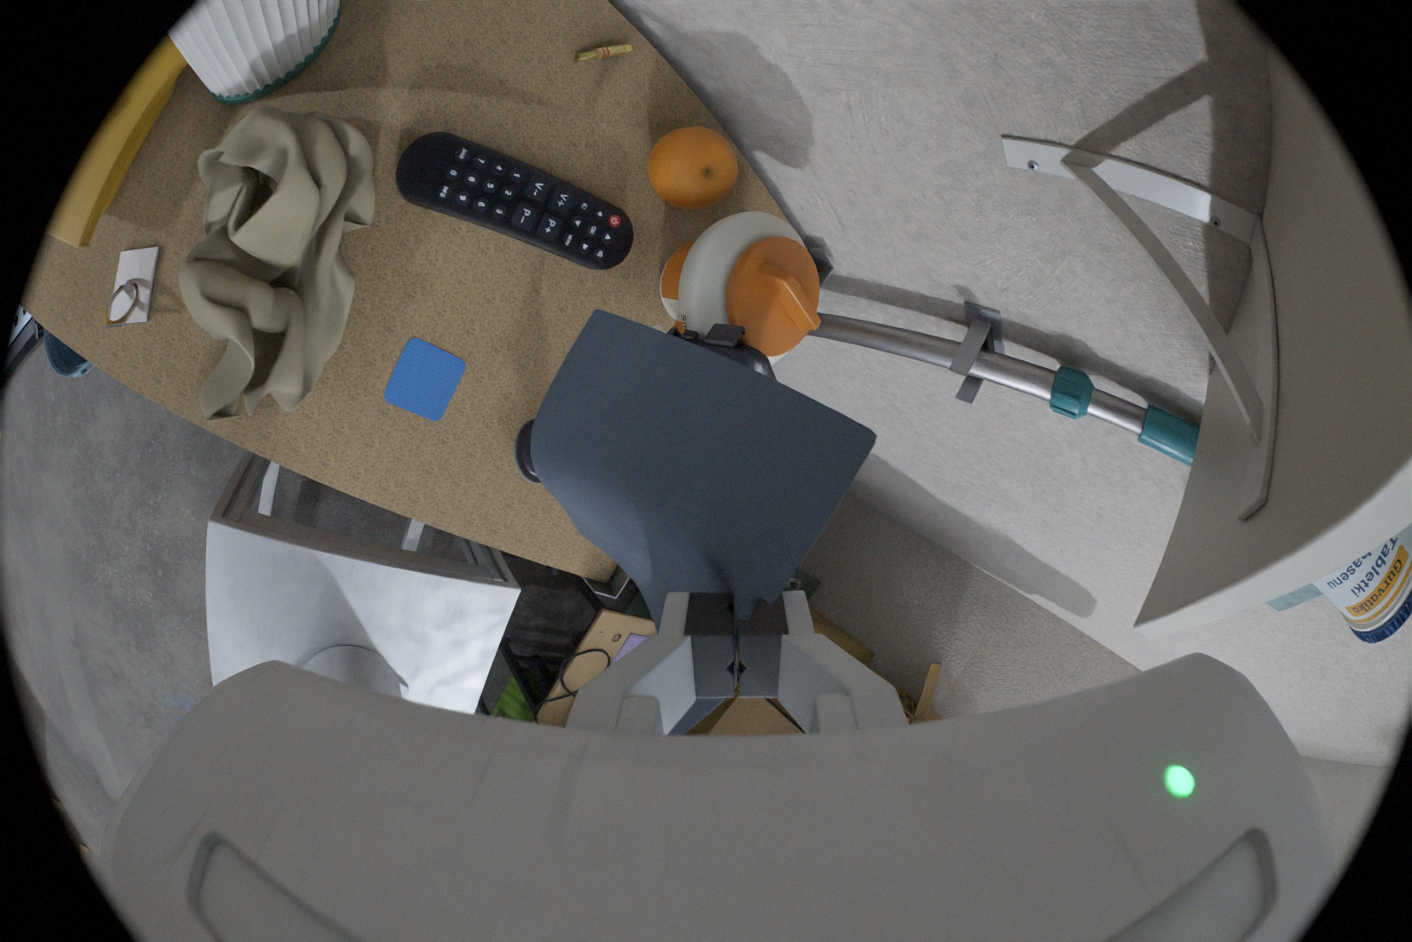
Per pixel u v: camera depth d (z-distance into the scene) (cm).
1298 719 26.2
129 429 36.9
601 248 29.1
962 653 144.5
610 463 12.3
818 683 7.5
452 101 17.9
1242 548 8.7
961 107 18.2
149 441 43.2
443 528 32.9
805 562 193.4
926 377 58.1
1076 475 50.2
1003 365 36.8
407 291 23.4
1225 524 11.1
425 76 15.5
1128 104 9.3
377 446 26.6
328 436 23.6
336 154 12.8
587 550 44.2
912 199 29.8
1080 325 28.7
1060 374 32.4
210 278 10.4
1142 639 80.0
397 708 5.2
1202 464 17.3
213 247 10.5
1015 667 131.4
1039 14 8.1
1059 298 28.1
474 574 56.3
